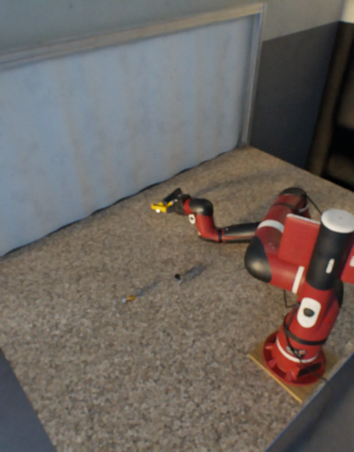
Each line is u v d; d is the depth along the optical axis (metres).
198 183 2.138
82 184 1.800
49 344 1.337
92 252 1.706
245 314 1.422
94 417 1.136
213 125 2.212
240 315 1.419
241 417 1.128
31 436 1.760
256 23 2.009
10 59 1.293
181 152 2.173
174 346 1.321
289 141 3.122
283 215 1.283
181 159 2.202
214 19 1.779
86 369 1.259
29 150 1.550
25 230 1.716
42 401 1.178
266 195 2.032
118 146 1.845
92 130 1.696
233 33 1.970
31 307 1.467
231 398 1.174
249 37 2.075
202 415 1.135
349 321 1.389
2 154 1.476
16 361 1.287
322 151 3.329
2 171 1.510
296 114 2.987
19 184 1.584
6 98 1.391
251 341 1.331
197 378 1.227
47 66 1.425
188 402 1.166
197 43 1.843
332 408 1.834
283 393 1.183
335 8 2.641
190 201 1.661
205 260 1.652
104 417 1.136
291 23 2.411
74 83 1.539
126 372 1.248
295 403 1.158
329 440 1.722
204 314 1.426
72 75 1.517
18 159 1.529
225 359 1.278
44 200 1.713
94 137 1.721
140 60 1.691
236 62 2.083
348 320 1.392
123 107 1.745
